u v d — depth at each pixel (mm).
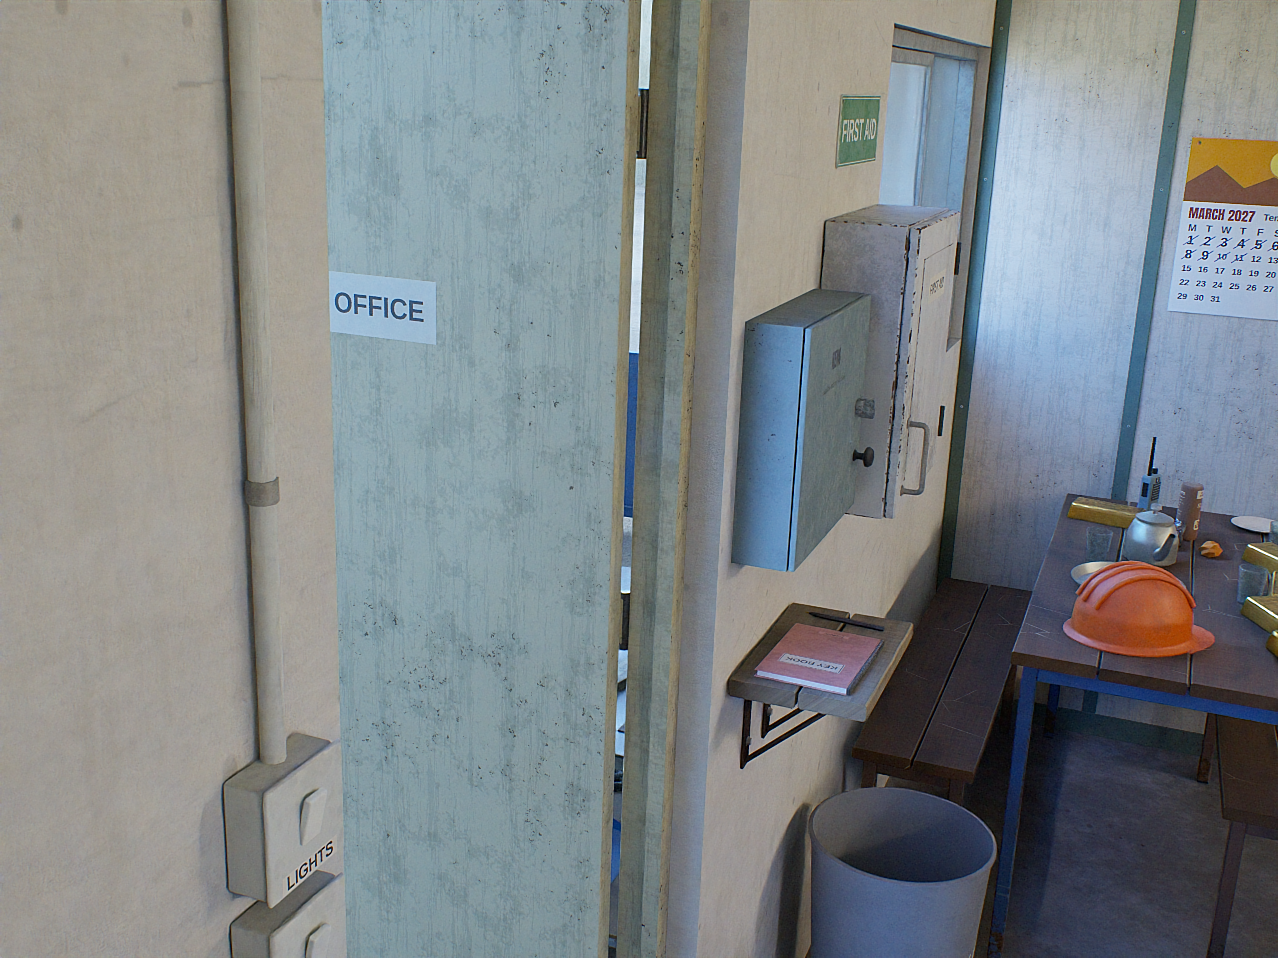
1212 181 3586
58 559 757
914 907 2435
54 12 703
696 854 2090
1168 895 3266
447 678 2095
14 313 705
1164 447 3798
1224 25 3491
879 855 2774
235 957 960
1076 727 4081
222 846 936
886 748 2998
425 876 2210
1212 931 2907
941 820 2715
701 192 1821
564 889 2100
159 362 812
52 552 753
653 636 1985
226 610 905
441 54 1844
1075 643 2831
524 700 2045
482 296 1908
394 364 1996
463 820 2149
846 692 2032
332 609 1025
